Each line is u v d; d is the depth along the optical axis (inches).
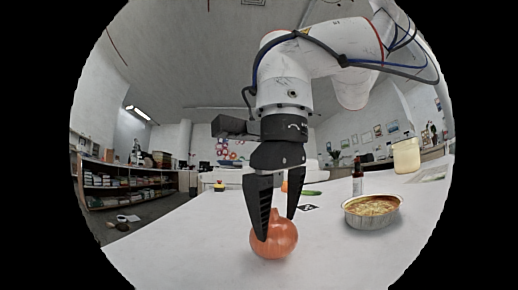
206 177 47.39
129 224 25.02
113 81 55.11
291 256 5.14
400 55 46.24
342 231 6.64
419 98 67.94
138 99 143.54
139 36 38.84
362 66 3.14
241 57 116.89
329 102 211.72
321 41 3.51
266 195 4.46
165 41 66.66
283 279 3.08
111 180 32.22
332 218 9.79
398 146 17.54
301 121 5.11
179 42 76.28
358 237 4.86
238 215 13.44
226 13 58.76
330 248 4.98
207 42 88.10
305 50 4.18
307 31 3.68
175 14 41.00
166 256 3.16
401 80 86.23
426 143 61.81
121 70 61.77
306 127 5.35
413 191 5.41
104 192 24.40
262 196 4.35
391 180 15.52
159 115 226.60
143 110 186.13
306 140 5.33
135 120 191.00
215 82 156.67
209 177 47.64
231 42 94.10
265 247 4.56
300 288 2.19
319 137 333.65
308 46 3.98
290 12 59.41
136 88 114.38
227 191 30.71
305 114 5.36
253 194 4.17
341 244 4.96
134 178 58.39
